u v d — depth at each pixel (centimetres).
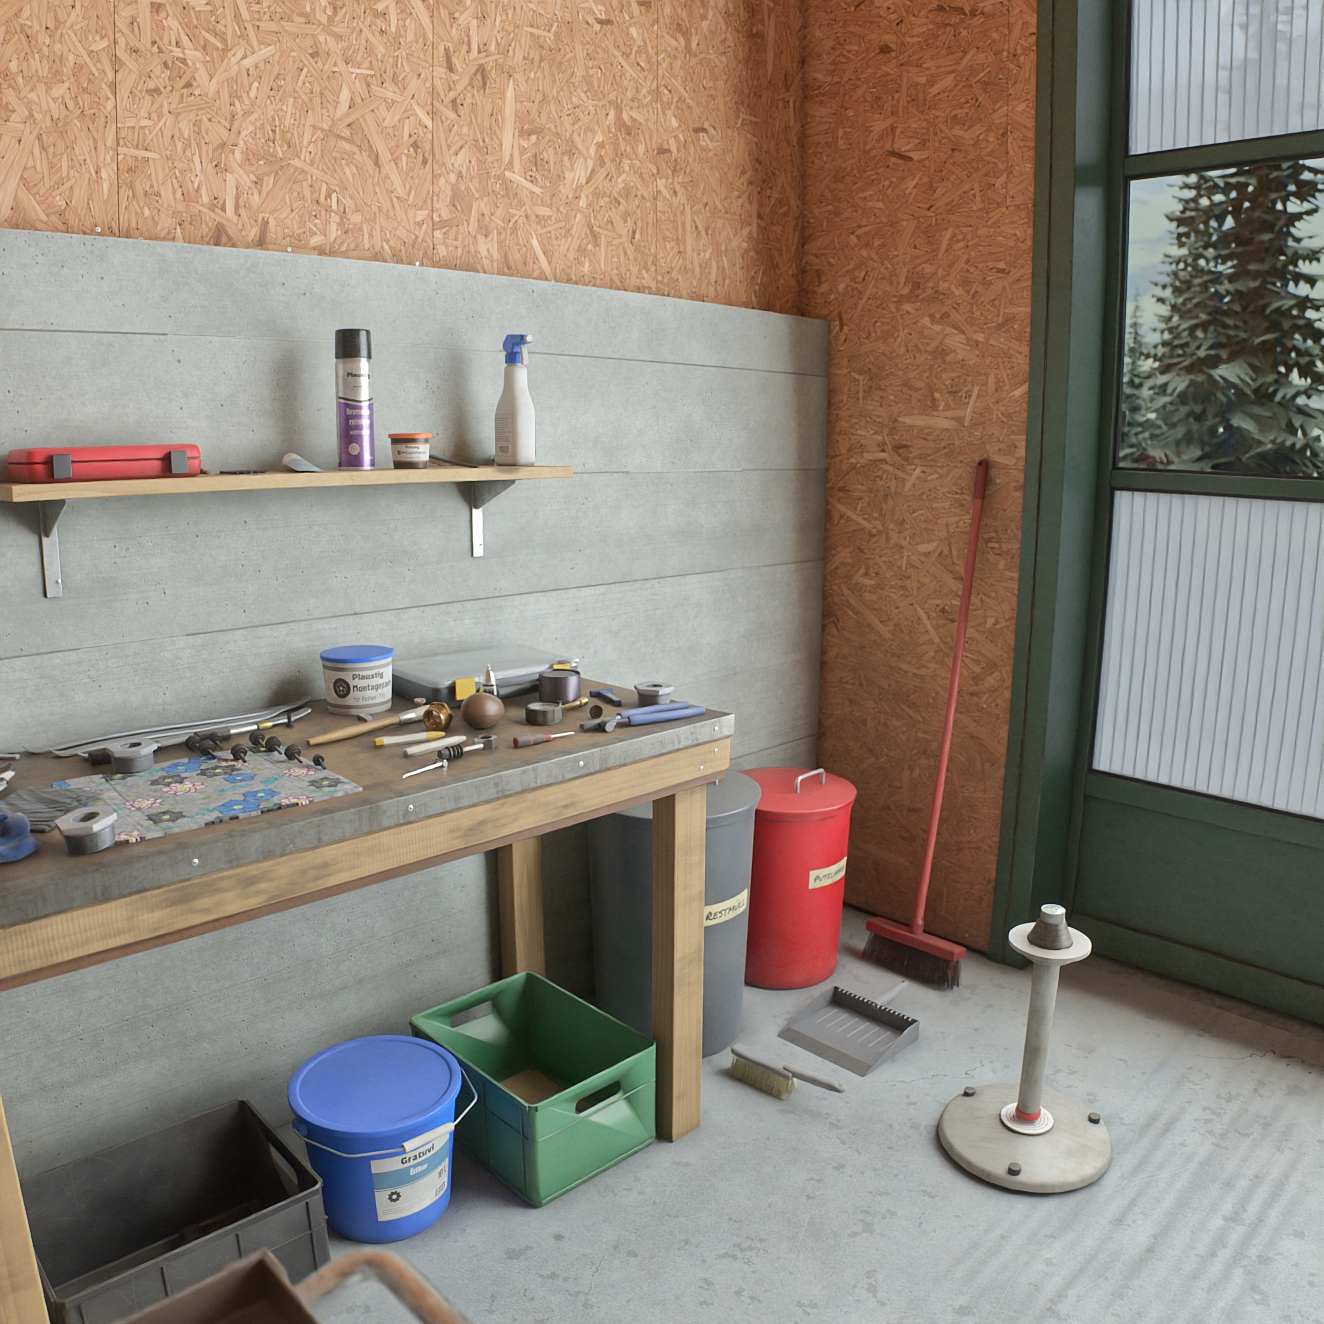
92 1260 157.0
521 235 221.9
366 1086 173.5
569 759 160.2
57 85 154.4
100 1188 156.9
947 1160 192.3
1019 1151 187.8
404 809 140.8
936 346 260.6
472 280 204.1
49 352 152.4
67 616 160.5
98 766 151.1
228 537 177.8
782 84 271.3
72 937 112.0
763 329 265.1
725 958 225.6
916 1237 171.9
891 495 276.6
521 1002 222.4
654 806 189.0
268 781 144.8
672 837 186.7
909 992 256.7
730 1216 178.1
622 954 223.8
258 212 181.4
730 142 261.0
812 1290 160.4
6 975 107.2
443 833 146.5
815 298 284.9
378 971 211.8
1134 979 259.3
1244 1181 181.5
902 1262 166.1
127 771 146.3
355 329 174.8
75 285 153.5
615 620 244.2
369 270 188.4
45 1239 151.3
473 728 175.5
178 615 173.5
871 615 286.5
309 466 170.3
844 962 272.8
